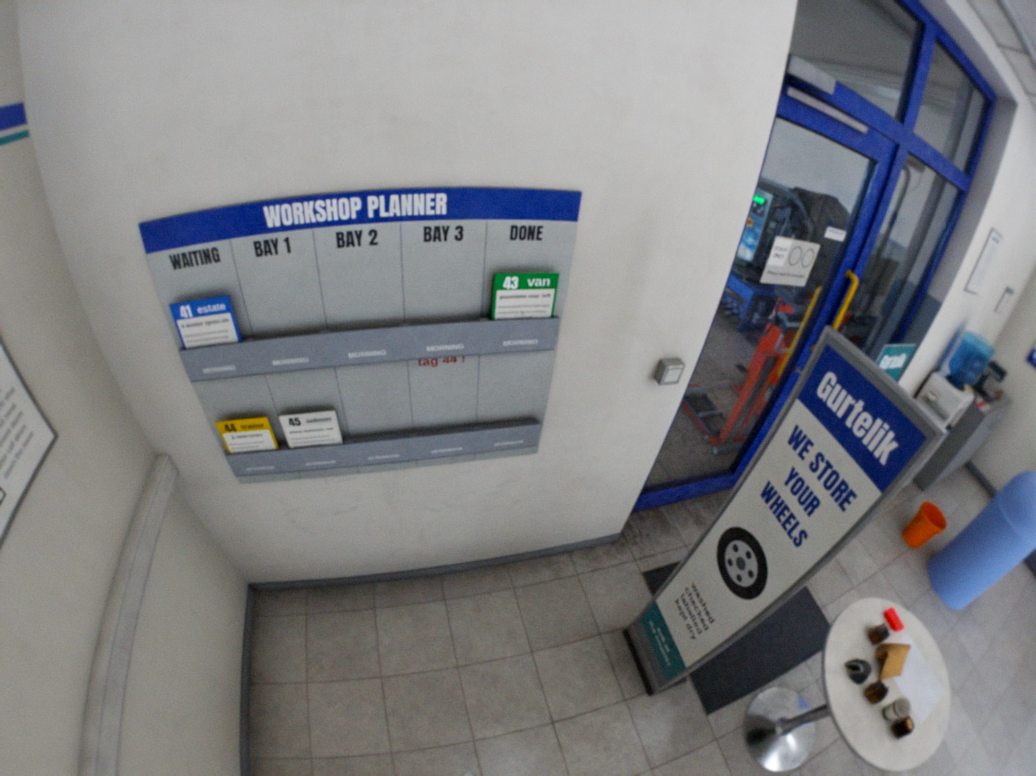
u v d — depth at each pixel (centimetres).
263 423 109.0
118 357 87.9
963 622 158.7
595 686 156.9
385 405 121.2
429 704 146.4
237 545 149.2
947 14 65.8
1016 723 93.6
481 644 169.8
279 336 98.0
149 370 93.6
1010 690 111.8
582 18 68.1
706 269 118.7
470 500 162.4
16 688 34.4
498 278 99.9
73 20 36.2
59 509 62.3
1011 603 159.2
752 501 101.8
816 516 80.3
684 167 95.9
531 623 179.4
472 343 109.0
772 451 94.2
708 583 120.4
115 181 62.5
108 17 40.0
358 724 135.5
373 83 69.3
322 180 79.5
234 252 81.9
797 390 85.3
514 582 195.4
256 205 77.1
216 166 69.9
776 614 181.4
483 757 131.1
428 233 92.4
